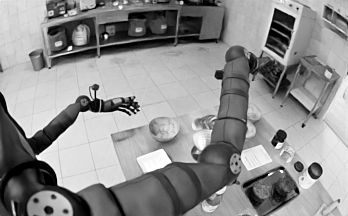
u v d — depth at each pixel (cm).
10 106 211.3
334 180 164.7
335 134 225.2
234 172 36.5
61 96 237.1
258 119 97.5
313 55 225.9
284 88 300.6
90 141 190.0
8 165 18.7
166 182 28.4
